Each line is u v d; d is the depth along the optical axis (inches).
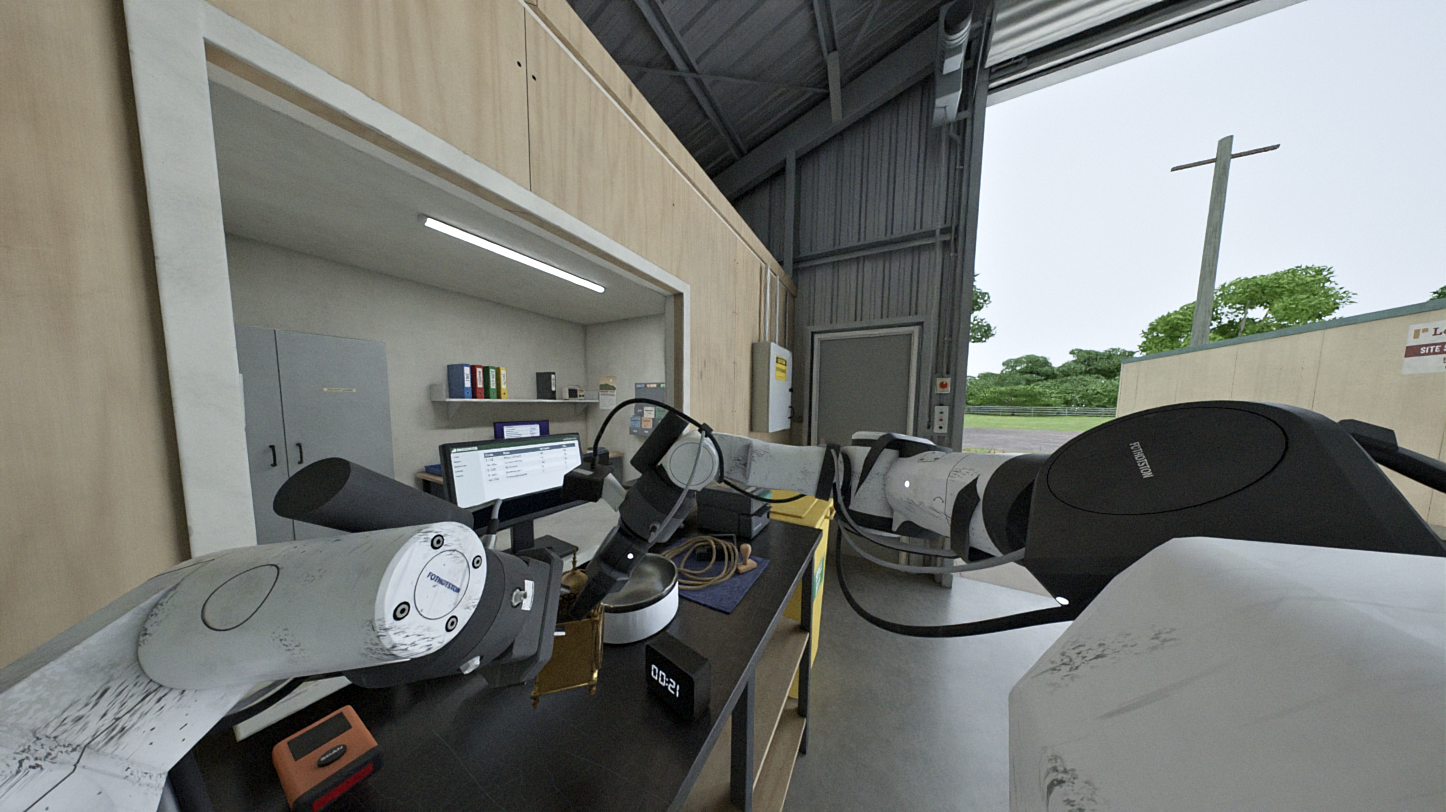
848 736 51.52
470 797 14.95
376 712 18.90
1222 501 4.68
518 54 30.45
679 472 15.02
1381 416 146.07
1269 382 190.23
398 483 7.77
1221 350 219.17
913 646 70.87
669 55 84.03
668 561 30.79
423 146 24.45
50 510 14.28
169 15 15.86
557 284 105.05
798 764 47.43
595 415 162.70
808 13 81.80
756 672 40.07
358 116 21.48
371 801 14.75
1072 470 6.95
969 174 86.37
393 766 16.16
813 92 101.76
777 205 117.59
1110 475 6.23
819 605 65.37
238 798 14.79
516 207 31.14
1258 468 4.68
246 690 6.20
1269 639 2.25
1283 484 4.35
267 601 5.34
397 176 54.64
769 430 83.86
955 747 50.11
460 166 26.55
